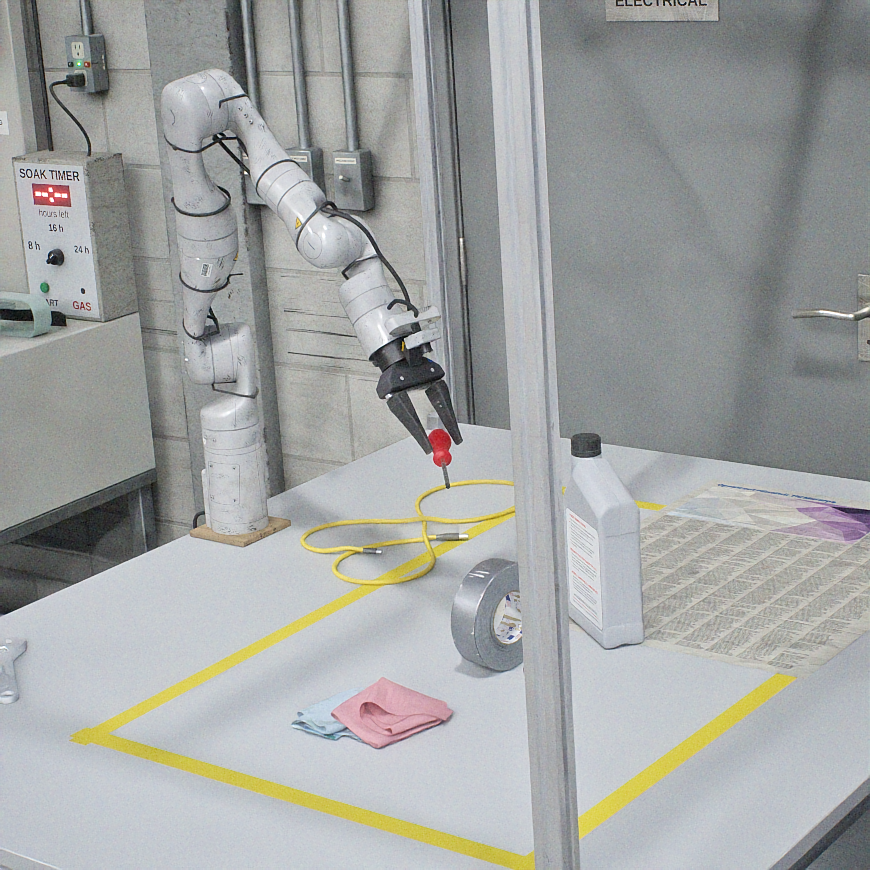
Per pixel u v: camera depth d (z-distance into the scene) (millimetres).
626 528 2631
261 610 2894
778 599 2806
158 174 4246
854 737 2375
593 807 2247
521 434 1657
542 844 1761
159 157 4164
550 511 1671
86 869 2184
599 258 3676
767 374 3540
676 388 3655
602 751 2382
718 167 3487
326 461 4189
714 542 3044
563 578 1700
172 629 2845
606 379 3737
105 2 4203
